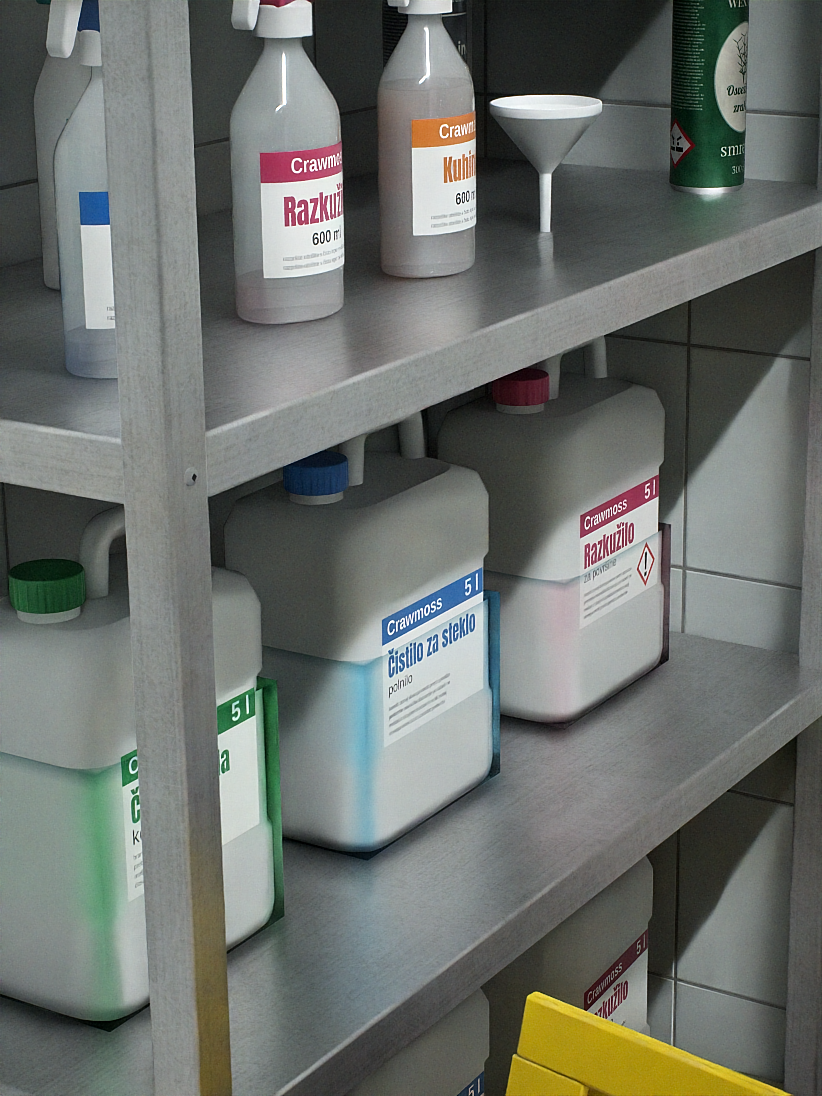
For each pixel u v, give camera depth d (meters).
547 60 2.078
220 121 1.871
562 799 1.787
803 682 2.008
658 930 2.255
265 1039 1.454
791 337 2.024
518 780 1.821
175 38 1.164
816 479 1.988
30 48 1.677
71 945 1.454
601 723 1.928
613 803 1.779
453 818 1.757
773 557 2.088
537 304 1.525
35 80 1.686
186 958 1.296
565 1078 1.356
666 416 2.107
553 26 2.067
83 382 1.345
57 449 1.254
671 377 2.095
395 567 1.652
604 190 1.932
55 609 1.427
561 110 1.701
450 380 1.436
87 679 1.401
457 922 1.598
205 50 1.842
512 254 1.683
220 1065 1.333
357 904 1.626
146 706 1.263
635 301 1.623
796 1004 2.133
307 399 1.312
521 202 1.884
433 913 1.611
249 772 1.544
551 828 1.738
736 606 2.120
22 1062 1.432
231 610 1.500
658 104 2.033
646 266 1.636
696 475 2.107
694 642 2.103
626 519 1.946
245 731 1.533
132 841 1.449
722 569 2.118
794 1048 2.146
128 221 1.185
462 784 1.779
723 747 1.877
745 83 1.899
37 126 1.558
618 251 1.688
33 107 1.689
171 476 1.215
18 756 1.439
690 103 1.892
